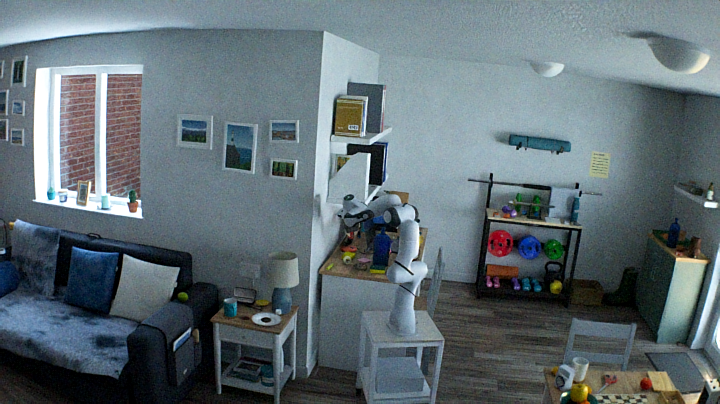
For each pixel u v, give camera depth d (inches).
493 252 209.45
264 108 126.77
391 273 115.87
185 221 136.66
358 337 142.40
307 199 129.48
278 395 123.78
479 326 178.35
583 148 201.12
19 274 130.92
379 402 117.09
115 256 130.81
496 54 147.79
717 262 150.64
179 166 133.81
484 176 210.47
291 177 128.33
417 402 118.76
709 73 90.47
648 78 147.31
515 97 202.09
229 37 124.70
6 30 88.97
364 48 174.18
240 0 74.72
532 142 197.34
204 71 127.52
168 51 128.13
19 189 146.42
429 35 112.83
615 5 49.71
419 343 115.08
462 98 205.85
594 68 147.79
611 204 203.30
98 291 127.01
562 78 197.19
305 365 138.97
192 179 133.87
